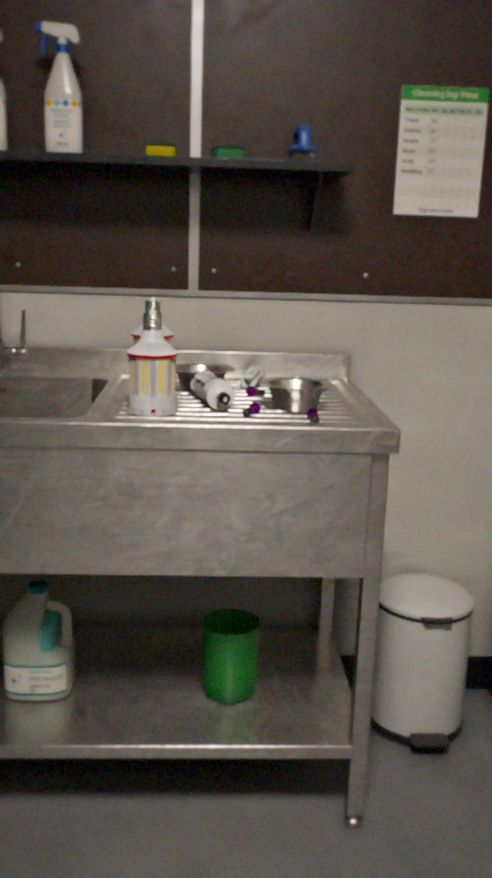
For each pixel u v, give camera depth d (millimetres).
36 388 2008
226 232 2037
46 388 2010
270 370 2111
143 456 1553
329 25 1936
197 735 1757
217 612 1951
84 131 1968
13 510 1566
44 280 2045
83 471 1554
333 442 1556
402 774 1971
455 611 2012
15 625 1827
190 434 1540
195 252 2043
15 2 1896
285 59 1950
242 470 1567
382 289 2086
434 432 2185
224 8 1918
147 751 1718
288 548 1609
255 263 2057
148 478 1563
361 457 1572
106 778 1922
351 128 1992
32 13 1903
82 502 1569
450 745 2091
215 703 1880
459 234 2063
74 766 1961
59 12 1905
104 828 1760
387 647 2070
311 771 1971
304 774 1959
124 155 1794
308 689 1952
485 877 1657
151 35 1925
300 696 1920
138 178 1998
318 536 1605
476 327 2125
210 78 1952
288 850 1713
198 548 1600
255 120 1979
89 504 1570
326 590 2213
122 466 1555
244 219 2031
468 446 2199
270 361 2106
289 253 2055
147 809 1822
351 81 1967
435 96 1979
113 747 1712
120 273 2049
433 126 1995
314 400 1703
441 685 2044
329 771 1973
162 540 1593
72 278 2047
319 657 2103
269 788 1905
